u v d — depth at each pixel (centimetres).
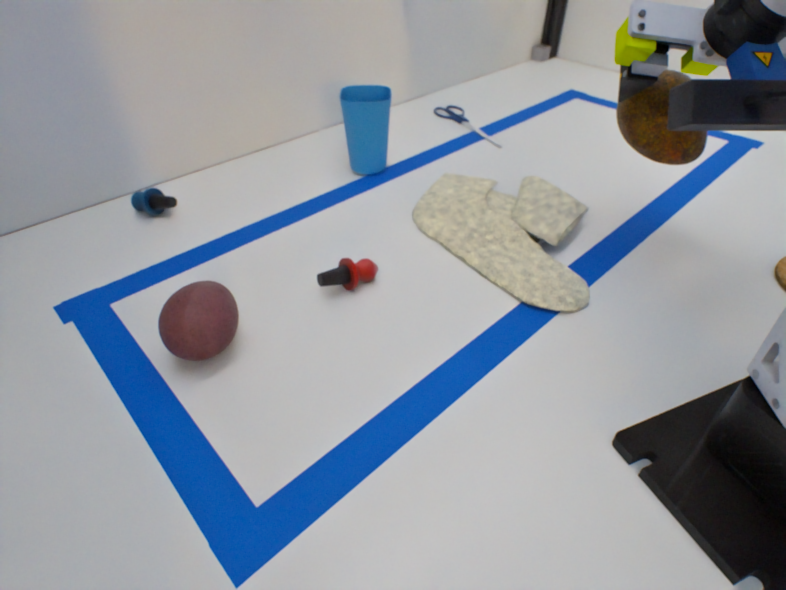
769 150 72.0
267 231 56.0
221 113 66.1
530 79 97.2
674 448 33.7
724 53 37.6
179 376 39.9
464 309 45.9
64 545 29.9
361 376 39.8
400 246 53.7
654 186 63.9
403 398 38.1
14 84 50.1
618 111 48.5
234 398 38.2
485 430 35.9
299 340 42.9
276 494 32.2
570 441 35.2
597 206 60.1
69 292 47.9
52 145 54.7
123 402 37.9
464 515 31.2
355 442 35.2
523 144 73.9
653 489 32.1
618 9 96.0
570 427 36.1
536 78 97.7
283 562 29.1
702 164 68.6
